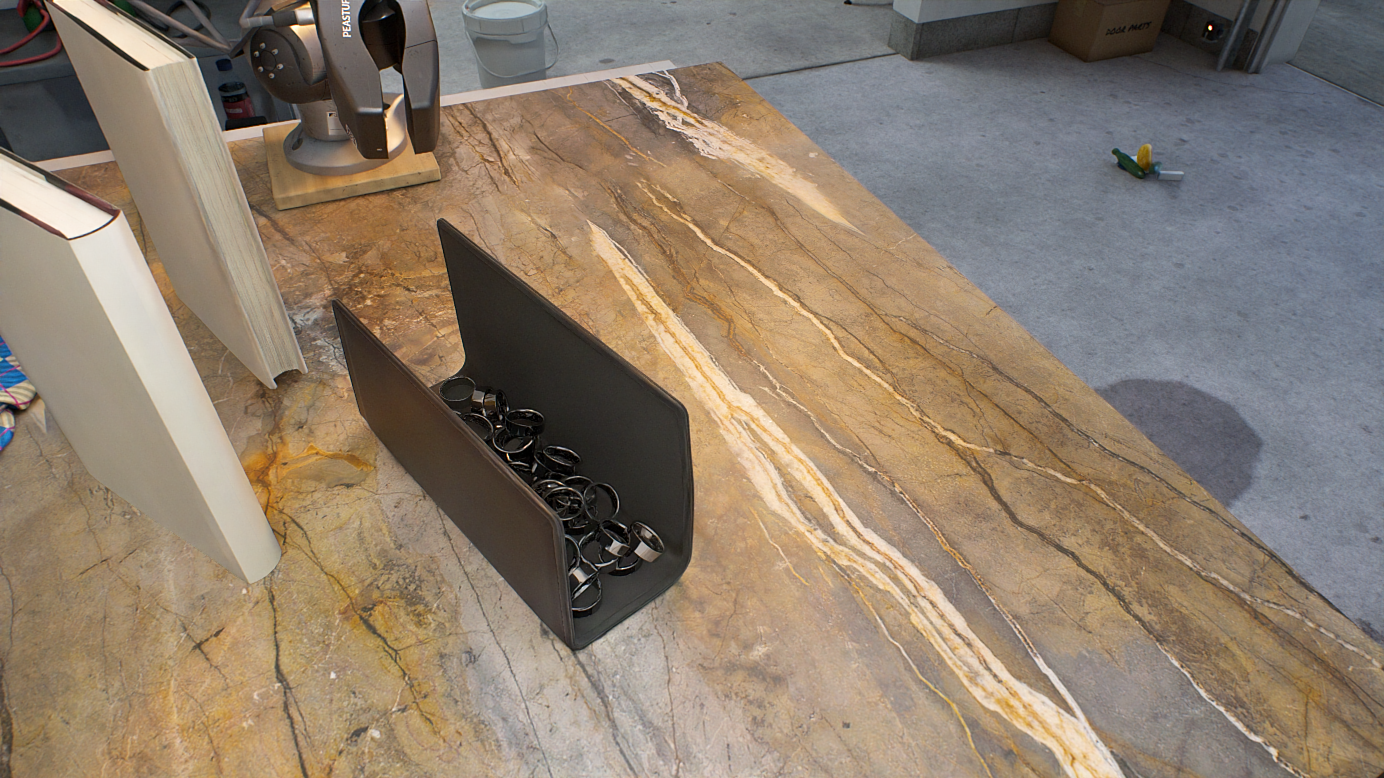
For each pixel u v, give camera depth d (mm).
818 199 780
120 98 497
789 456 551
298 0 695
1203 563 495
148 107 465
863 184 2447
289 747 409
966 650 452
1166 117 2790
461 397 577
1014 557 496
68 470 533
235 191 509
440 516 512
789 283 686
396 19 585
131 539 496
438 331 636
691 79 963
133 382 383
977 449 558
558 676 438
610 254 712
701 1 3488
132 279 355
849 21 3354
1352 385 1858
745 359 619
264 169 805
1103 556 497
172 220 550
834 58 3091
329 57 549
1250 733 421
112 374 394
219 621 458
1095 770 407
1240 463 1687
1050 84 2960
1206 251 2227
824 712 426
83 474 531
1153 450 559
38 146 2178
